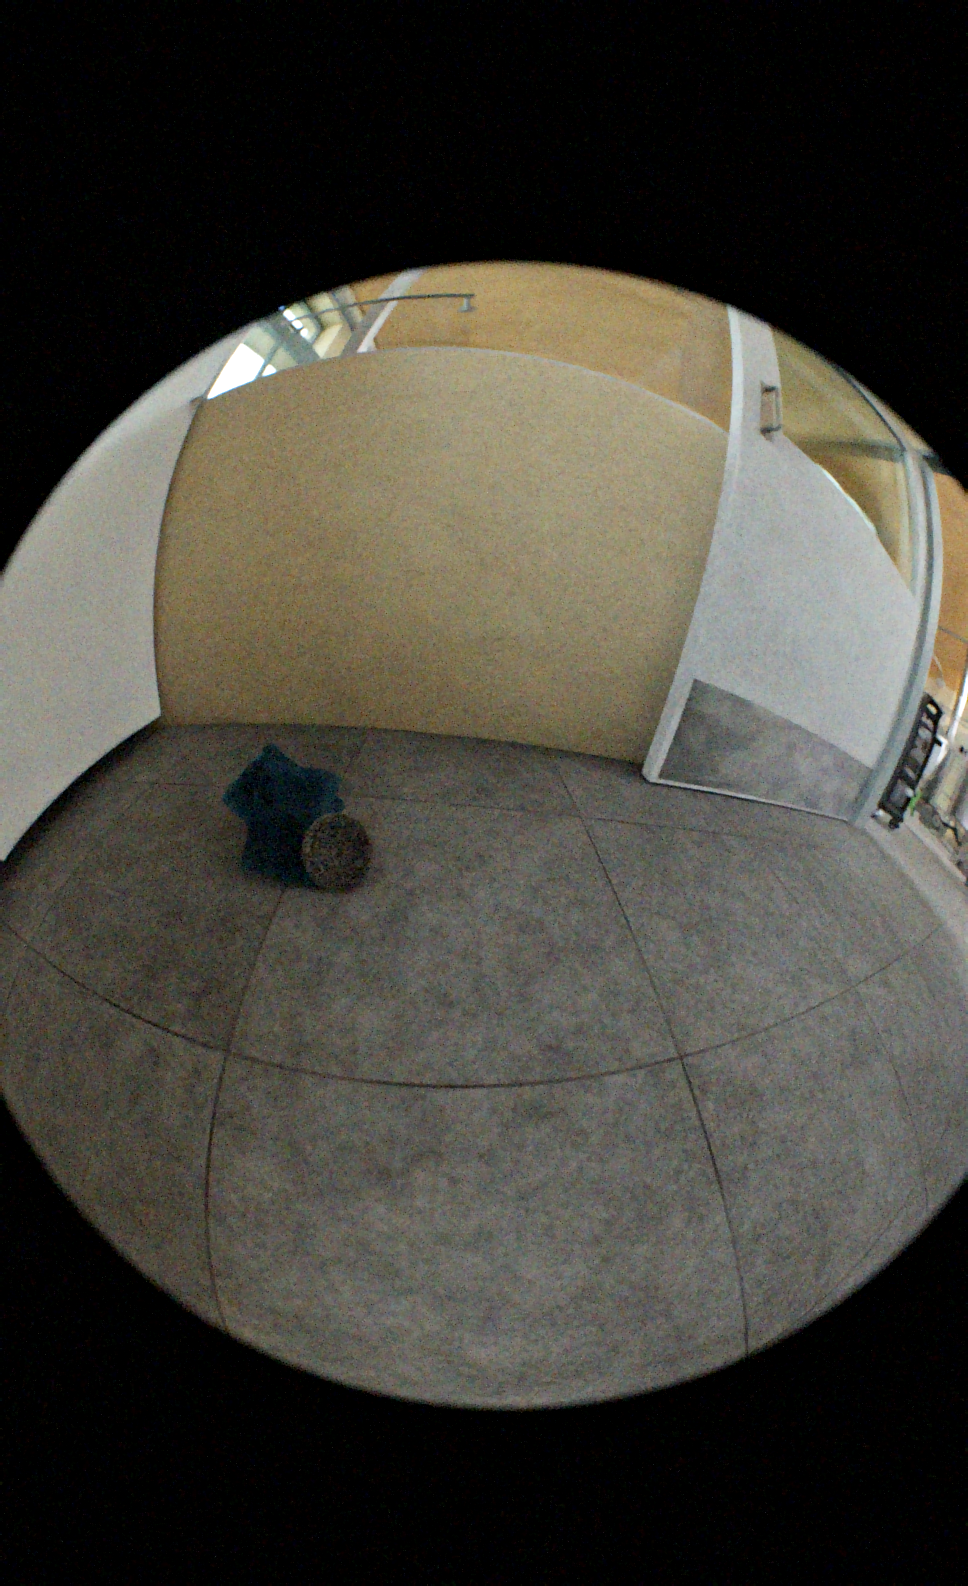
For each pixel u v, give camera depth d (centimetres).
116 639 33.0
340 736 68.0
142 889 27.0
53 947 14.2
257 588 49.5
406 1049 24.3
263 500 37.2
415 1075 22.7
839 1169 12.6
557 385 28.7
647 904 43.8
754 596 50.9
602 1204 15.6
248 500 35.8
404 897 37.5
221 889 31.5
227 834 38.4
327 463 36.0
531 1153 19.0
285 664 61.3
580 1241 12.9
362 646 62.6
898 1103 16.0
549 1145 19.6
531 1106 22.2
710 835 63.2
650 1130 20.8
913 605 44.8
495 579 58.0
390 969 30.1
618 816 61.3
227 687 60.7
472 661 67.9
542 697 74.2
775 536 41.6
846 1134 16.0
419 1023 26.5
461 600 59.9
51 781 23.6
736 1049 27.4
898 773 111.3
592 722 78.8
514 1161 18.3
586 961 35.0
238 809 33.6
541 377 27.1
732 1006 31.9
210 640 53.0
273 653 59.2
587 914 40.6
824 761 81.0
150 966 21.0
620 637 67.0
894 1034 25.9
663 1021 30.0
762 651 58.8
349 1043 23.4
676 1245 11.6
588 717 78.0
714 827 66.5
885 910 54.9
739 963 37.3
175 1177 7.9
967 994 28.6
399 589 56.7
